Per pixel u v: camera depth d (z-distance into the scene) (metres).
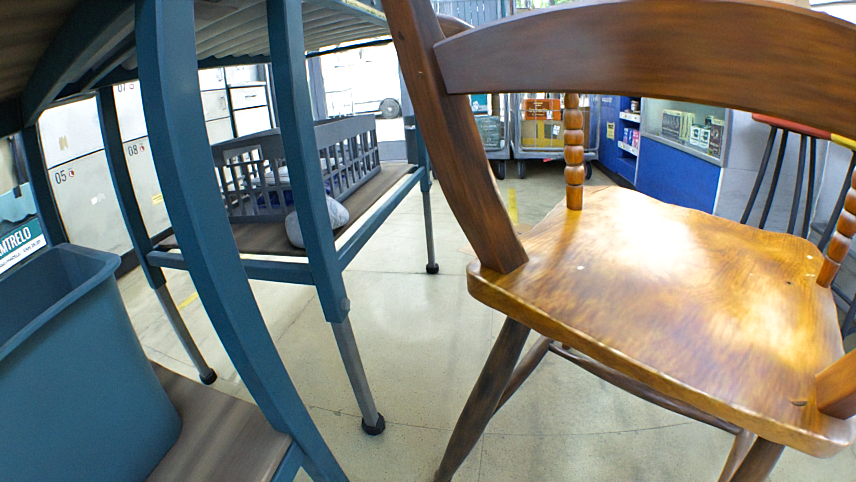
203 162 0.189
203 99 1.682
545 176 2.261
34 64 0.160
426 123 0.240
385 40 0.935
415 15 0.191
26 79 0.173
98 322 0.176
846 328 0.292
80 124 0.872
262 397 0.261
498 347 0.324
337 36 0.784
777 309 0.196
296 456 0.285
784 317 0.184
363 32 0.821
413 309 0.953
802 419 0.100
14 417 0.069
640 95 0.115
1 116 0.167
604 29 0.108
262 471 0.240
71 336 0.146
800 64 0.054
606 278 0.295
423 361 0.754
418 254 1.280
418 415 0.607
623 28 0.102
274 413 0.270
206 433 0.270
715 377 0.166
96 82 0.321
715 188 0.869
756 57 0.067
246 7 0.351
